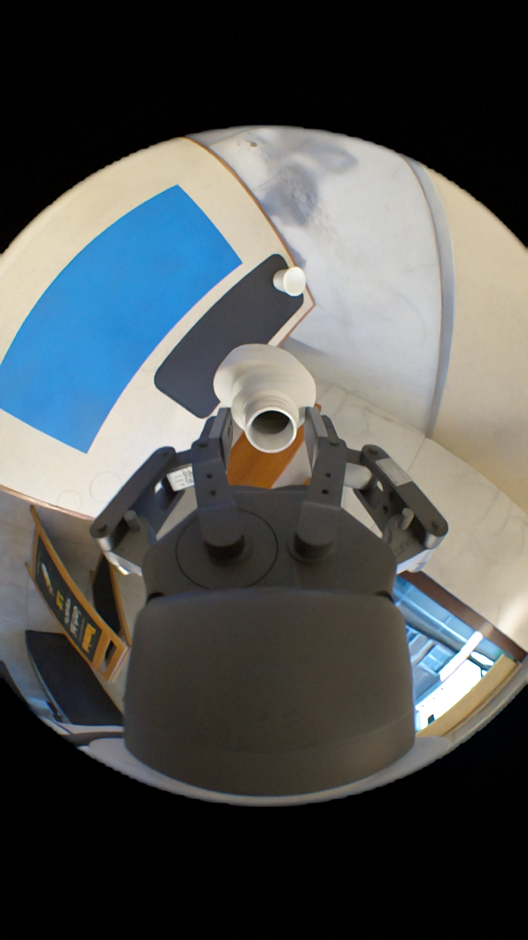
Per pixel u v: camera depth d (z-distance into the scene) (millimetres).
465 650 1874
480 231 84
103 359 314
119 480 458
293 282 461
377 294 416
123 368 350
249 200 272
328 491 87
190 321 393
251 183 234
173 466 116
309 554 71
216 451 116
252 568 71
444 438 722
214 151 118
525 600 397
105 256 204
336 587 65
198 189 200
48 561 791
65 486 363
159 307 332
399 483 96
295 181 200
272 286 457
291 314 541
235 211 280
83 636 722
